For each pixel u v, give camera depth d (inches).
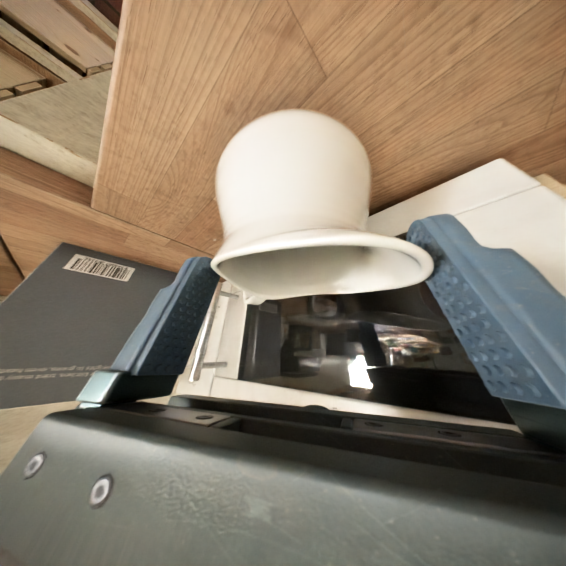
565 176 6.17
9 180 6.42
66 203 7.40
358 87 4.13
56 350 8.32
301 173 3.12
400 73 3.92
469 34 3.44
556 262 3.63
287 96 4.28
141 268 12.14
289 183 3.06
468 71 3.89
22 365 7.55
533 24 3.33
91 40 16.59
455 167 5.89
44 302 8.64
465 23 3.32
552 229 3.86
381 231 6.65
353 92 4.21
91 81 8.35
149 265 12.57
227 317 11.38
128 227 8.80
